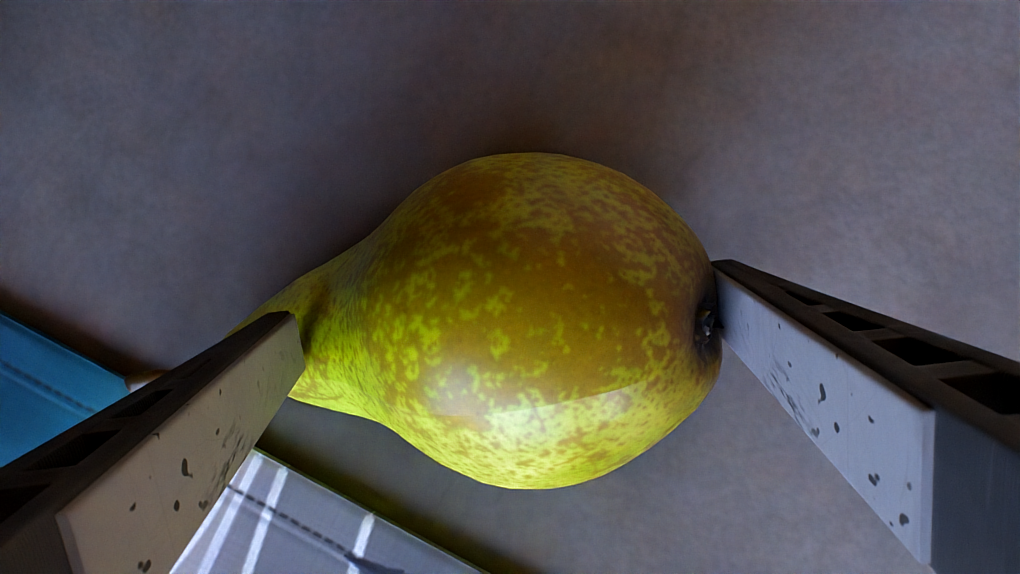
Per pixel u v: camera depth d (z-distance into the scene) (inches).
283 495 6.05
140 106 6.66
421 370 3.99
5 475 2.62
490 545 5.97
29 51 6.83
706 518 5.82
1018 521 2.00
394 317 4.07
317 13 6.57
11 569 2.12
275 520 6.04
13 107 6.79
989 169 5.86
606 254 3.90
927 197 5.88
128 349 6.45
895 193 5.91
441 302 3.90
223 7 6.67
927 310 5.80
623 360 3.84
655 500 5.87
